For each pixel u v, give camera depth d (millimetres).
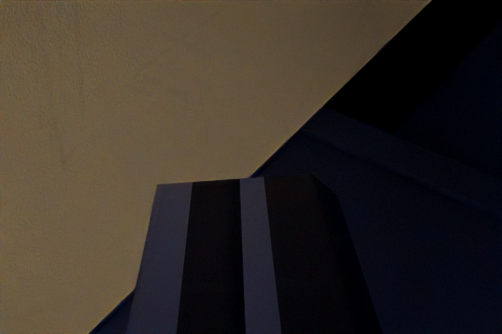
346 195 1633
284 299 70
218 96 165
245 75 168
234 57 164
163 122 156
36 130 135
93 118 143
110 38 139
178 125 160
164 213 90
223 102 167
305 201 89
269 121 180
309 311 68
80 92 139
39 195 141
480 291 1481
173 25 148
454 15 1956
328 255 77
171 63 152
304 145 1718
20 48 127
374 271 1527
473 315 1455
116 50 141
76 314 160
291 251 78
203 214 89
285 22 171
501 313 1452
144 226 164
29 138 135
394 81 1854
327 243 79
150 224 88
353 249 83
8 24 124
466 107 1791
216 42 158
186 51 153
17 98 130
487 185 1594
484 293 1478
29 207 141
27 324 151
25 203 140
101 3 135
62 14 130
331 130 1715
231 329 66
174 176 165
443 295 1484
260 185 95
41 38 129
